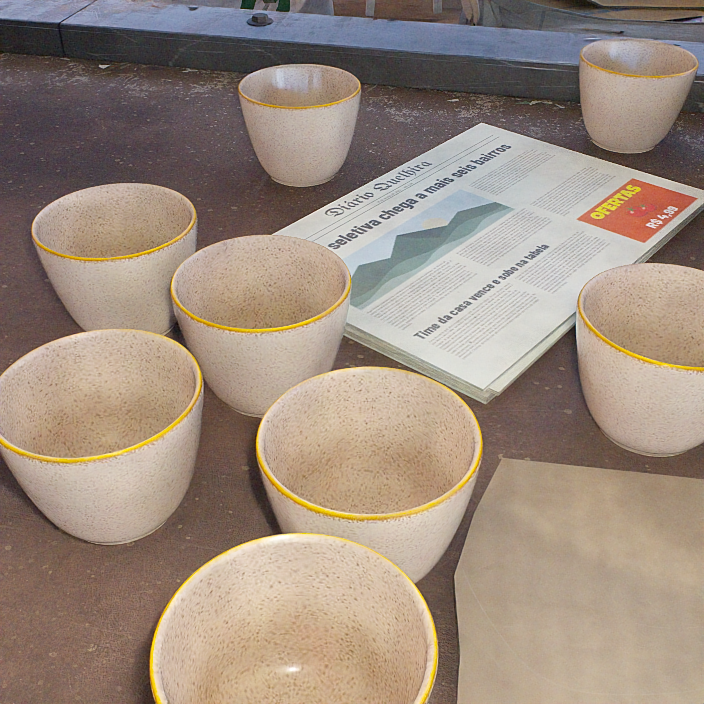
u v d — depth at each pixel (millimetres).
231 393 460
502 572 385
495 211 636
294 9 1900
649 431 432
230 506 430
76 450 439
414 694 300
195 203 673
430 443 404
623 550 395
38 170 719
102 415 443
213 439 468
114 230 557
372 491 421
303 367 448
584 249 594
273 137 656
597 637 360
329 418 408
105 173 714
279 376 446
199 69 897
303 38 862
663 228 615
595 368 430
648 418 425
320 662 345
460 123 787
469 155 709
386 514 331
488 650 355
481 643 358
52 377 423
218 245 487
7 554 408
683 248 617
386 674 327
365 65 849
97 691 353
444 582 394
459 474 384
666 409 417
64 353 423
